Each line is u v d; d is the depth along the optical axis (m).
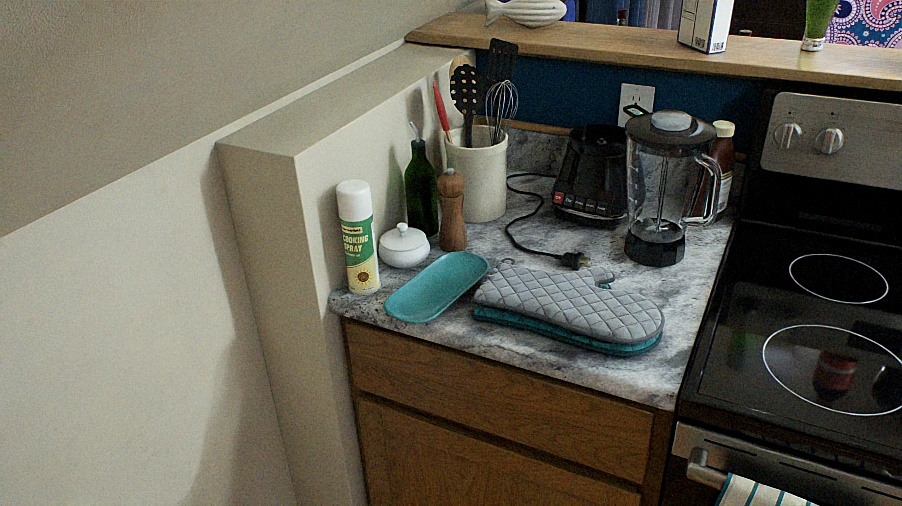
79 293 0.975
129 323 1.065
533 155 1.623
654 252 1.272
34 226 0.895
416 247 1.279
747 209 1.392
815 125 1.259
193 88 0.847
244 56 0.872
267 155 1.102
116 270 1.023
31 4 0.446
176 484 1.234
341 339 1.319
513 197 1.542
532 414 1.159
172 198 1.090
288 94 1.282
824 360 1.047
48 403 0.968
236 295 1.272
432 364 1.209
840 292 1.192
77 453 1.029
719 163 1.333
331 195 1.190
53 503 1.010
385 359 1.259
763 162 1.313
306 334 1.282
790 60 1.315
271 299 1.278
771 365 1.041
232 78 0.925
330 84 1.375
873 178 1.242
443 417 1.299
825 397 0.981
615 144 1.396
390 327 1.207
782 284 1.217
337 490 1.500
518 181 1.609
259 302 1.299
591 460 1.149
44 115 0.616
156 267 1.090
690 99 1.422
